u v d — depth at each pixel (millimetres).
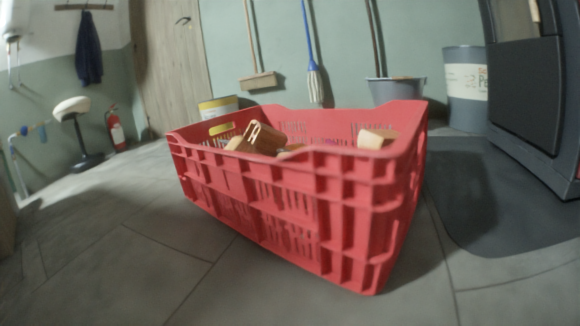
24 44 679
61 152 1273
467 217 308
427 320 170
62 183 1076
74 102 1138
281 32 1225
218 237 418
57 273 270
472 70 637
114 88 1815
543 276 107
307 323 217
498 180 371
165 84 1736
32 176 963
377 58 1038
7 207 429
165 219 507
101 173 1107
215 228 451
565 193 160
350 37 1093
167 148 1415
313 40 1178
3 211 347
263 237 373
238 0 1220
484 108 659
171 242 412
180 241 414
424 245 291
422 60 979
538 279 111
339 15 1059
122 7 1595
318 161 224
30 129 908
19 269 227
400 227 227
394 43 1008
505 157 461
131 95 1990
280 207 303
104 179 960
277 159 250
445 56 770
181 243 407
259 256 353
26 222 501
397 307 205
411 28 930
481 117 683
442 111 1036
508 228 231
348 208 219
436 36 884
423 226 334
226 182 388
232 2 1239
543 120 229
